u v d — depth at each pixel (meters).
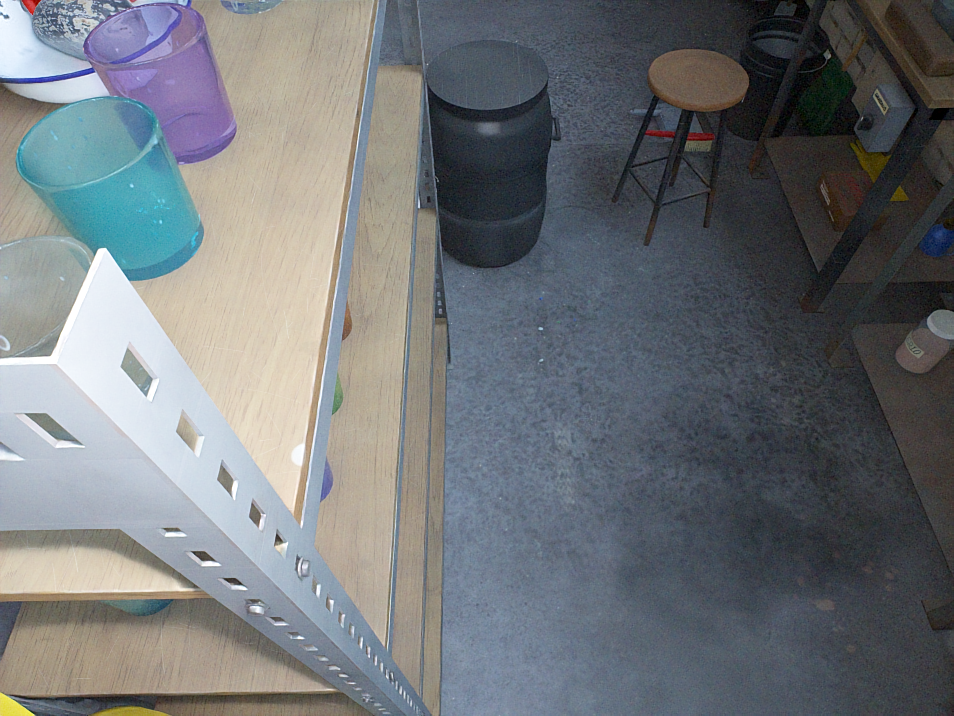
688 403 1.932
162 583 0.332
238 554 0.270
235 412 0.389
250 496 0.277
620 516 1.739
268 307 0.435
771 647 1.546
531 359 2.037
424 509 1.110
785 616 1.585
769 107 2.478
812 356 2.017
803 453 1.831
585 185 2.491
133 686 0.635
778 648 1.545
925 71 1.499
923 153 2.378
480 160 1.856
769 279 2.200
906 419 1.727
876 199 1.714
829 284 1.996
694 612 1.596
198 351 0.415
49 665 0.647
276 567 0.309
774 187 2.459
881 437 1.853
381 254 0.957
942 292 2.149
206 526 0.243
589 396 1.955
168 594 0.335
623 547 1.692
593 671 1.526
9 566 0.339
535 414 1.924
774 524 1.717
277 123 0.550
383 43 3.097
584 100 2.801
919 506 1.735
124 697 0.875
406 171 1.062
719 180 2.489
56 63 0.609
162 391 0.203
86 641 0.660
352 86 0.578
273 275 0.451
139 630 0.664
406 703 0.775
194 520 0.237
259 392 0.397
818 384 1.959
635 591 1.628
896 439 1.694
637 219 2.379
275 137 0.539
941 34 1.515
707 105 1.858
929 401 1.756
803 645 1.547
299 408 0.389
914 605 1.593
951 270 2.018
